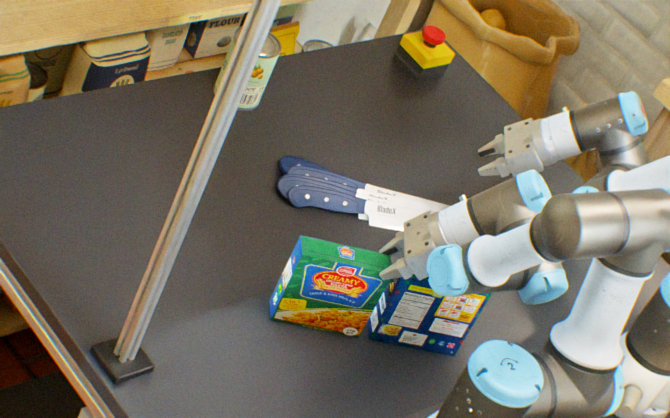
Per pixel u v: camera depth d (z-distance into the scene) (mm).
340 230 2307
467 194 2486
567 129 2198
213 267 2151
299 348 2095
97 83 2664
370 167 2447
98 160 2228
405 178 2458
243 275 2161
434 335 2161
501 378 1810
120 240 2124
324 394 2049
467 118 2645
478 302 2123
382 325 2139
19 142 2196
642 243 1772
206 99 2423
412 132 2557
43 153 2197
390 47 2721
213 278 2135
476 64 3593
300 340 2107
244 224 2240
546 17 3697
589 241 1723
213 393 1981
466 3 3550
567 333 1873
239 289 2137
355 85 2597
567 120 2202
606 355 1865
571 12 3730
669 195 1802
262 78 2402
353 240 2301
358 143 2482
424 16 3796
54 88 2838
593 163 3590
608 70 3687
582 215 1716
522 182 1990
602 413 1922
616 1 3626
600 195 1754
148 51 2716
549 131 2207
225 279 2142
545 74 3662
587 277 1847
